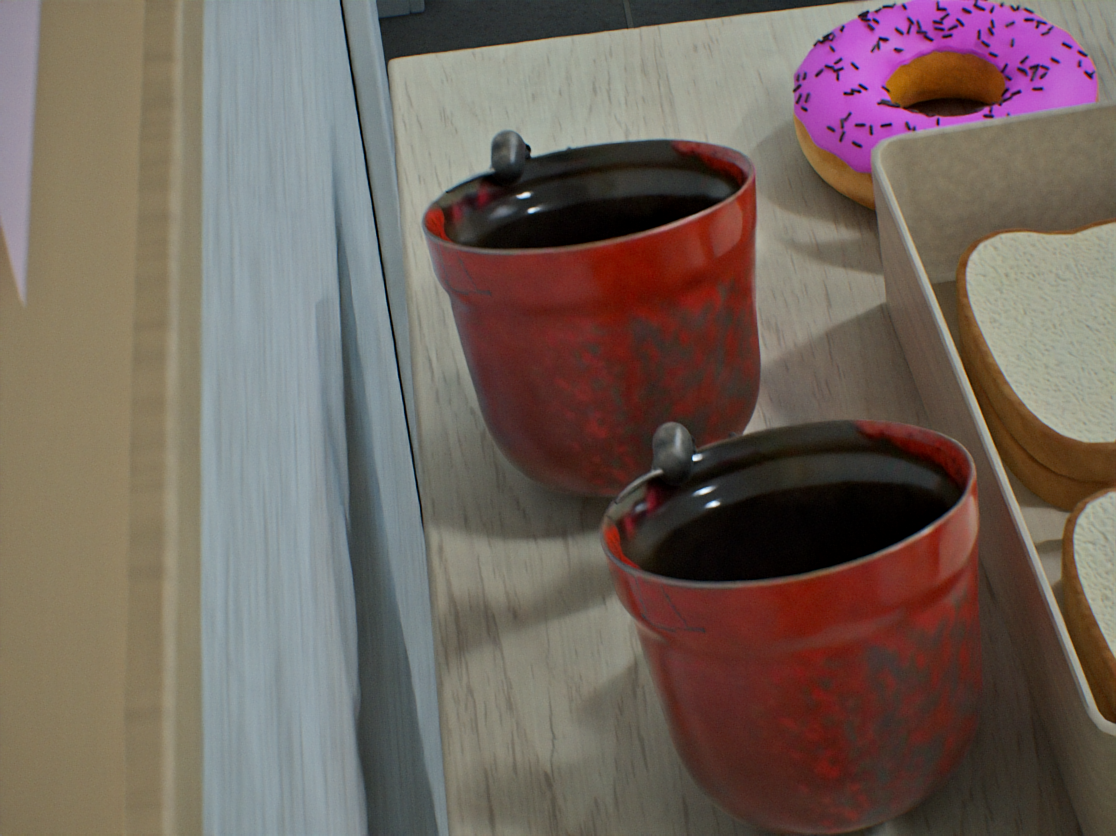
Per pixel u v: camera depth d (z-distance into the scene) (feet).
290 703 2.400
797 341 3.385
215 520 2.032
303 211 3.253
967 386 3.000
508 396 3.090
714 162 3.198
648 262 2.987
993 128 3.320
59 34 1.254
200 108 1.602
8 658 0.967
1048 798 2.860
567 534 3.191
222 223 2.336
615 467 3.083
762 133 3.676
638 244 2.977
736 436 2.910
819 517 2.912
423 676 4.606
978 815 2.853
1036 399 3.127
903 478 2.856
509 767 2.955
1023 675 2.981
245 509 2.242
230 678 2.000
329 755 2.707
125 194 1.411
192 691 1.263
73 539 1.132
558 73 3.807
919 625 2.673
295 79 3.380
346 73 4.540
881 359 3.350
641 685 3.020
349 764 2.925
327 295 3.480
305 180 3.344
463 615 3.116
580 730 2.983
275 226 2.849
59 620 1.076
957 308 3.279
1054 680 2.804
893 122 3.473
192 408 1.397
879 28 3.616
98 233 1.303
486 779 2.946
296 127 3.302
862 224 3.528
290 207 3.070
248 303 2.474
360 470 3.692
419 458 3.306
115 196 1.374
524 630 3.092
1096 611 2.896
